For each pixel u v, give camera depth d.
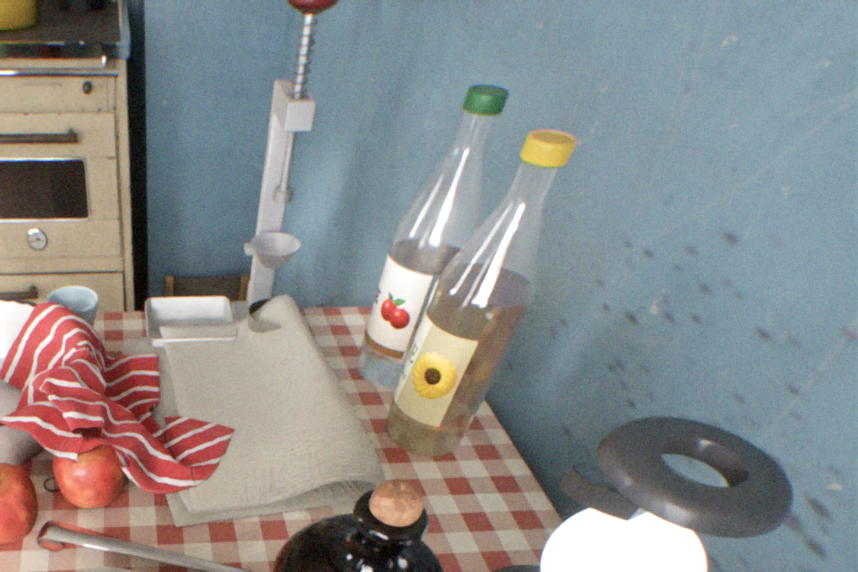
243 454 0.596
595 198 0.578
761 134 0.426
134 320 0.794
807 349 0.404
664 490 0.307
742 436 0.449
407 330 0.645
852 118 0.373
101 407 0.533
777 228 0.419
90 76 1.434
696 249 0.478
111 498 0.555
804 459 0.408
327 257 1.347
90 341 0.608
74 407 0.521
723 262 0.457
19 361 0.662
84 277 1.867
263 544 0.555
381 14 1.022
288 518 0.576
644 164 0.522
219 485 0.573
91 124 1.550
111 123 1.551
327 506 0.587
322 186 1.360
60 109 1.533
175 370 0.684
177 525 0.562
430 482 0.611
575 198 0.603
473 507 0.590
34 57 1.429
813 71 0.393
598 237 0.576
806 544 0.410
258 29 1.591
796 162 0.405
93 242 1.783
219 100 1.708
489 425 0.670
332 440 0.578
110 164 1.625
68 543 0.552
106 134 1.570
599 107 0.568
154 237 1.992
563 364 0.630
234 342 0.717
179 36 1.591
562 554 0.388
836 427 0.389
